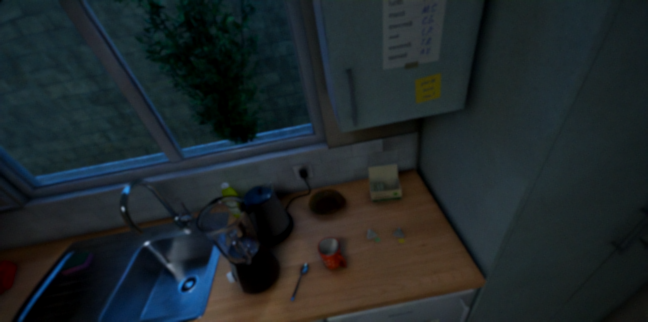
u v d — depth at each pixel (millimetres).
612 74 445
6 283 1080
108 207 1210
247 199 988
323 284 902
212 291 943
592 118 498
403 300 838
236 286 945
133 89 953
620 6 377
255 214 988
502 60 593
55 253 1218
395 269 907
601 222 735
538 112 525
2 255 1259
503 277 875
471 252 922
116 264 1112
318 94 1016
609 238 798
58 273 1125
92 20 823
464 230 942
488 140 701
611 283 1022
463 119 803
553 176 588
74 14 800
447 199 1035
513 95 581
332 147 1177
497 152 673
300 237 1078
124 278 1054
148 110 1007
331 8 559
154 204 1235
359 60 634
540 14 480
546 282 942
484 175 751
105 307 957
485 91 673
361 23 584
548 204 652
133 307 1062
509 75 581
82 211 1205
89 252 1154
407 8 578
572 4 422
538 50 498
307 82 1016
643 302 1099
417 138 1208
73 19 807
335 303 845
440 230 1005
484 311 1043
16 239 1256
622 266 937
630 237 811
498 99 631
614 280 1008
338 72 646
